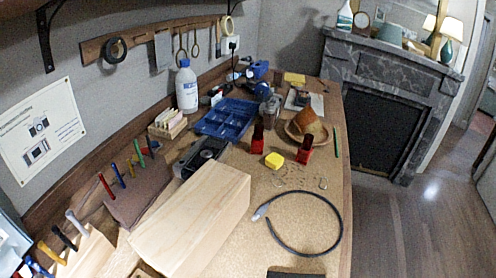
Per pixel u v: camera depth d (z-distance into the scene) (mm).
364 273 883
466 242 865
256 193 426
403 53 970
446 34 828
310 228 357
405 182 1424
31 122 247
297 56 1510
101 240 246
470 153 1884
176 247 226
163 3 527
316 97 851
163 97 672
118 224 319
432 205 1243
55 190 302
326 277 272
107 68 417
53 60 269
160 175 396
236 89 879
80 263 198
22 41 188
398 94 1143
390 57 1052
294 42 1460
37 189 269
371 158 1512
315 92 918
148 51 541
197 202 291
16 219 156
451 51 871
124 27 426
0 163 180
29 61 216
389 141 1384
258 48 1576
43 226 263
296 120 579
